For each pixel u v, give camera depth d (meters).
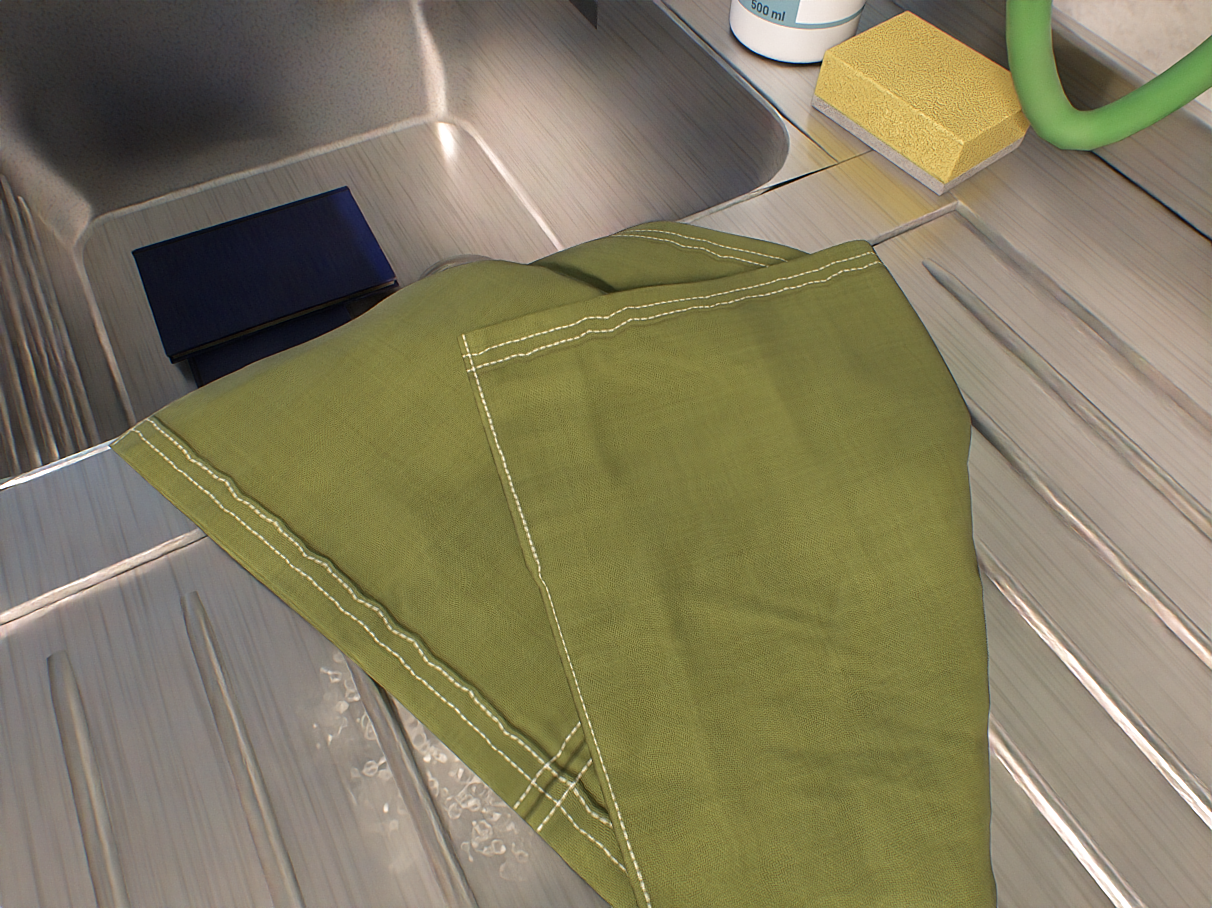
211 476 0.292
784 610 0.272
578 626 0.267
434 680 0.259
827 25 0.423
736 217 0.377
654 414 0.309
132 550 0.279
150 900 0.229
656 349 0.318
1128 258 0.371
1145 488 0.312
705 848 0.233
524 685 0.258
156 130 0.713
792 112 0.421
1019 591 0.283
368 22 0.738
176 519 0.286
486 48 0.718
